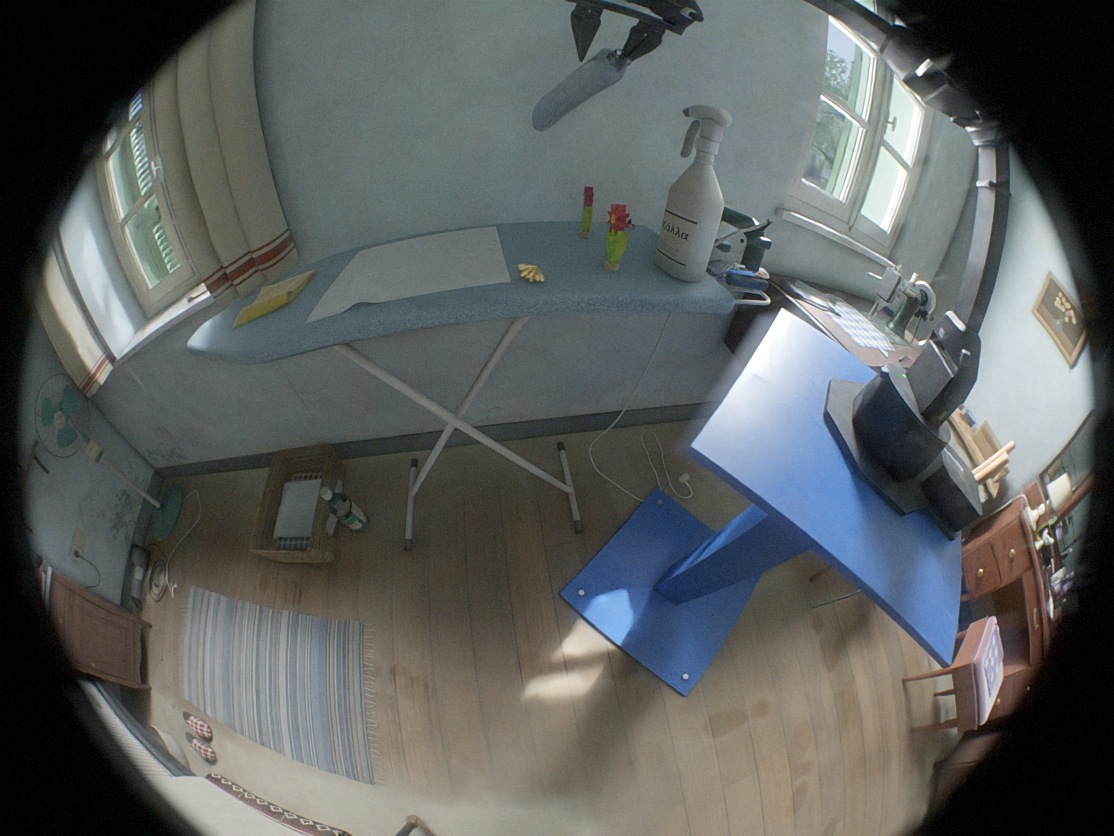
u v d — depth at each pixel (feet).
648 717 2.129
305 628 2.372
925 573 0.490
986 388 1.742
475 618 2.756
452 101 1.192
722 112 0.677
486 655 2.525
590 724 2.110
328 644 2.324
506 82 1.147
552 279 1.222
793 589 2.854
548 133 1.497
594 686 2.362
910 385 0.672
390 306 1.088
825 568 2.674
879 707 1.495
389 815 1.166
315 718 1.732
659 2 0.252
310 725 1.655
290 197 1.336
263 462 3.523
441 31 0.727
